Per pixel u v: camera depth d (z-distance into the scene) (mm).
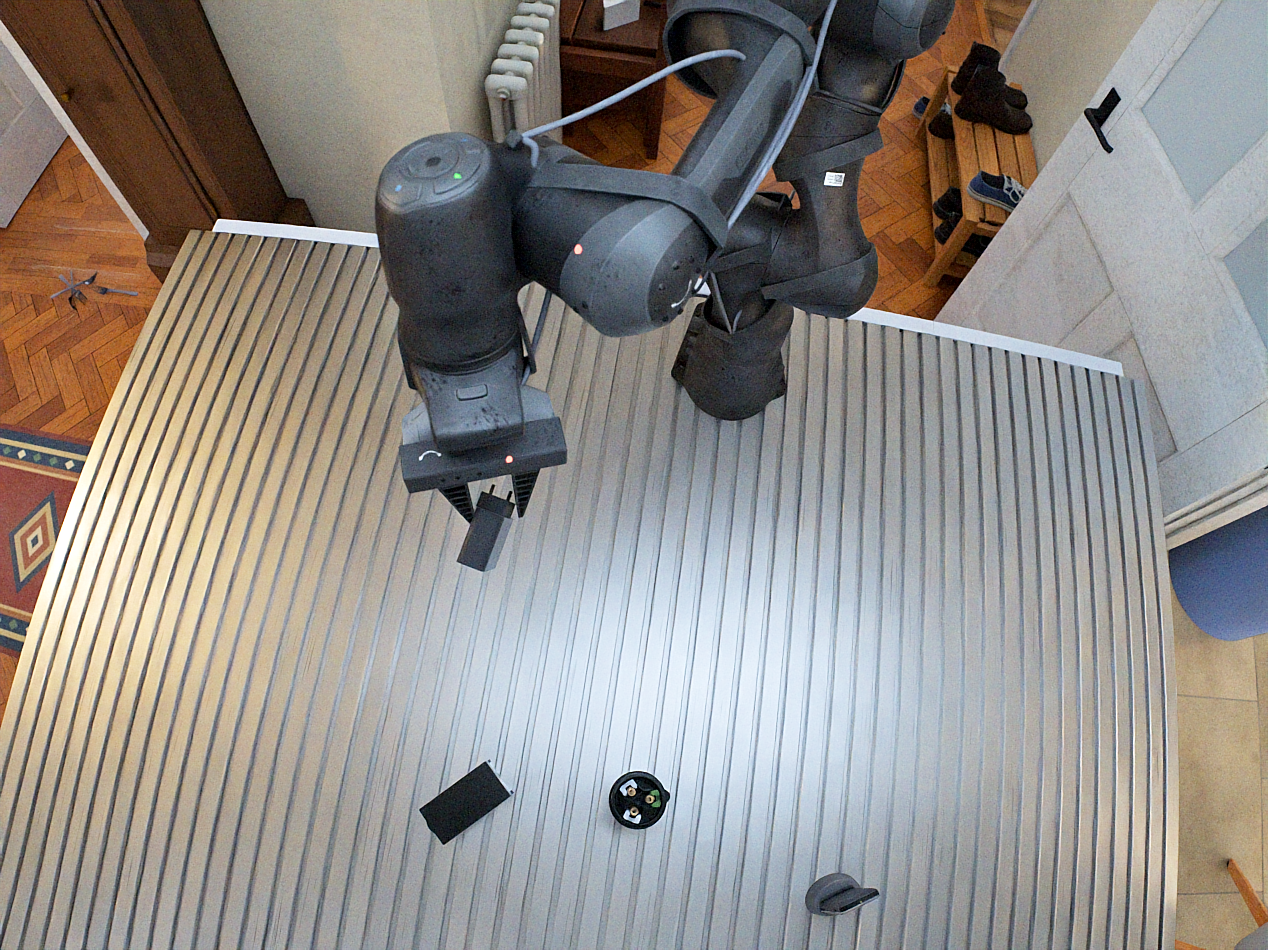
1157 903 914
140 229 2014
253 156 1630
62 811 857
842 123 719
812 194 770
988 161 2237
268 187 1735
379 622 1014
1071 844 946
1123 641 1066
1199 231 1222
